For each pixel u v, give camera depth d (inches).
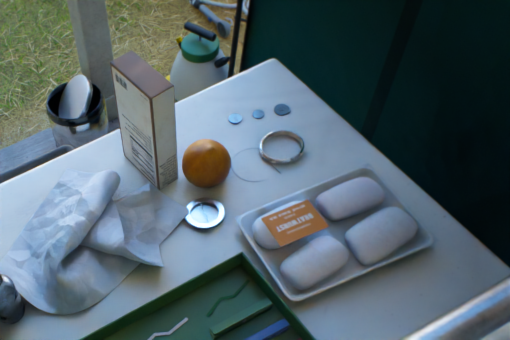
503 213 41.57
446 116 42.47
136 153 35.44
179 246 33.35
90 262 32.80
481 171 41.75
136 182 36.22
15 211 36.10
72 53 96.13
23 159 84.26
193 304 31.11
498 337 8.63
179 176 36.08
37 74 94.40
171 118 31.69
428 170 46.20
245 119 37.98
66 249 31.67
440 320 12.23
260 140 36.87
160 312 31.08
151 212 34.30
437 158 44.87
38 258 33.51
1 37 100.56
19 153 84.99
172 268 32.62
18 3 105.32
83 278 31.79
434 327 12.12
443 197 45.98
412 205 33.01
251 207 34.21
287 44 55.33
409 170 48.04
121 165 37.10
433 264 30.90
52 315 31.92
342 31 48.21
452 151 43.31
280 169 35.46
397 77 45.04
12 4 105.35
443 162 44.50
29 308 32.32
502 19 35.71
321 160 35.46
